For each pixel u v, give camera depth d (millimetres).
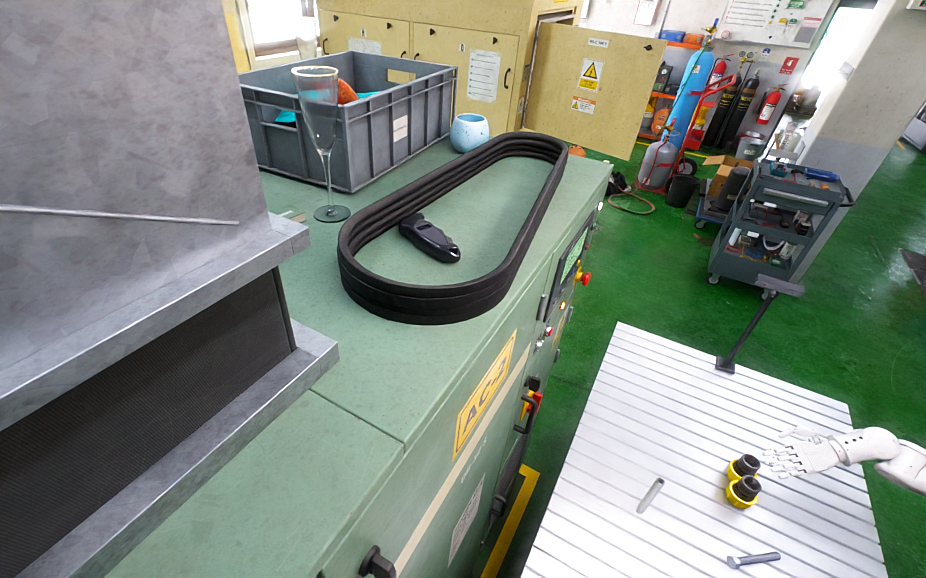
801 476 1224
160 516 343
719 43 5471
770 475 1222
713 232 3942
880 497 1972
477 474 880
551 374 2460
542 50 2575
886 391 2495
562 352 2606
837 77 2863
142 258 289
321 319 550
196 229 316
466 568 1354
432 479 563
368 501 385
